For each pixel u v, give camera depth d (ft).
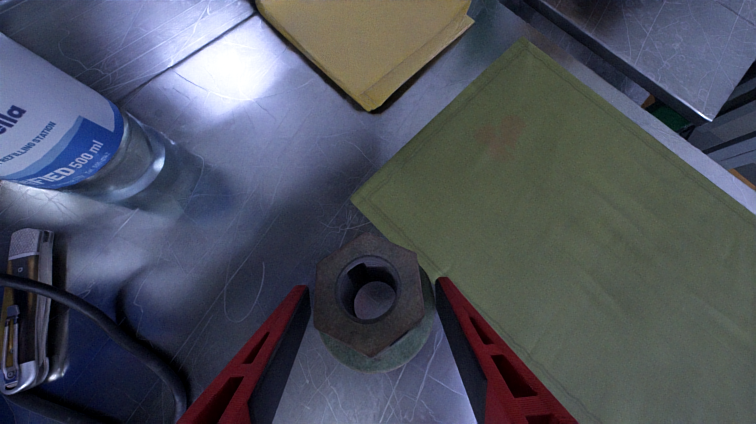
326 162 0.712
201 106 0.737
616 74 1.419
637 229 0.704
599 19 0.856
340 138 0.733
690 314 0.651
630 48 0.831
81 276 0.607
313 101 0.759
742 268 0.690
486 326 0.230
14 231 0.625
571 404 0.587
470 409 0.577
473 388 0.199
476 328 0.236
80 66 0.624
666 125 0.877
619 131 0.783
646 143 0.776
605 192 0.728
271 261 0.637
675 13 0.881
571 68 0.839
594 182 0.734
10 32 0.517
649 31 0.854
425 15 0.811
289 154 0.713
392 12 0.809
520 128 0.768
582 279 0.661
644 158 0.763
